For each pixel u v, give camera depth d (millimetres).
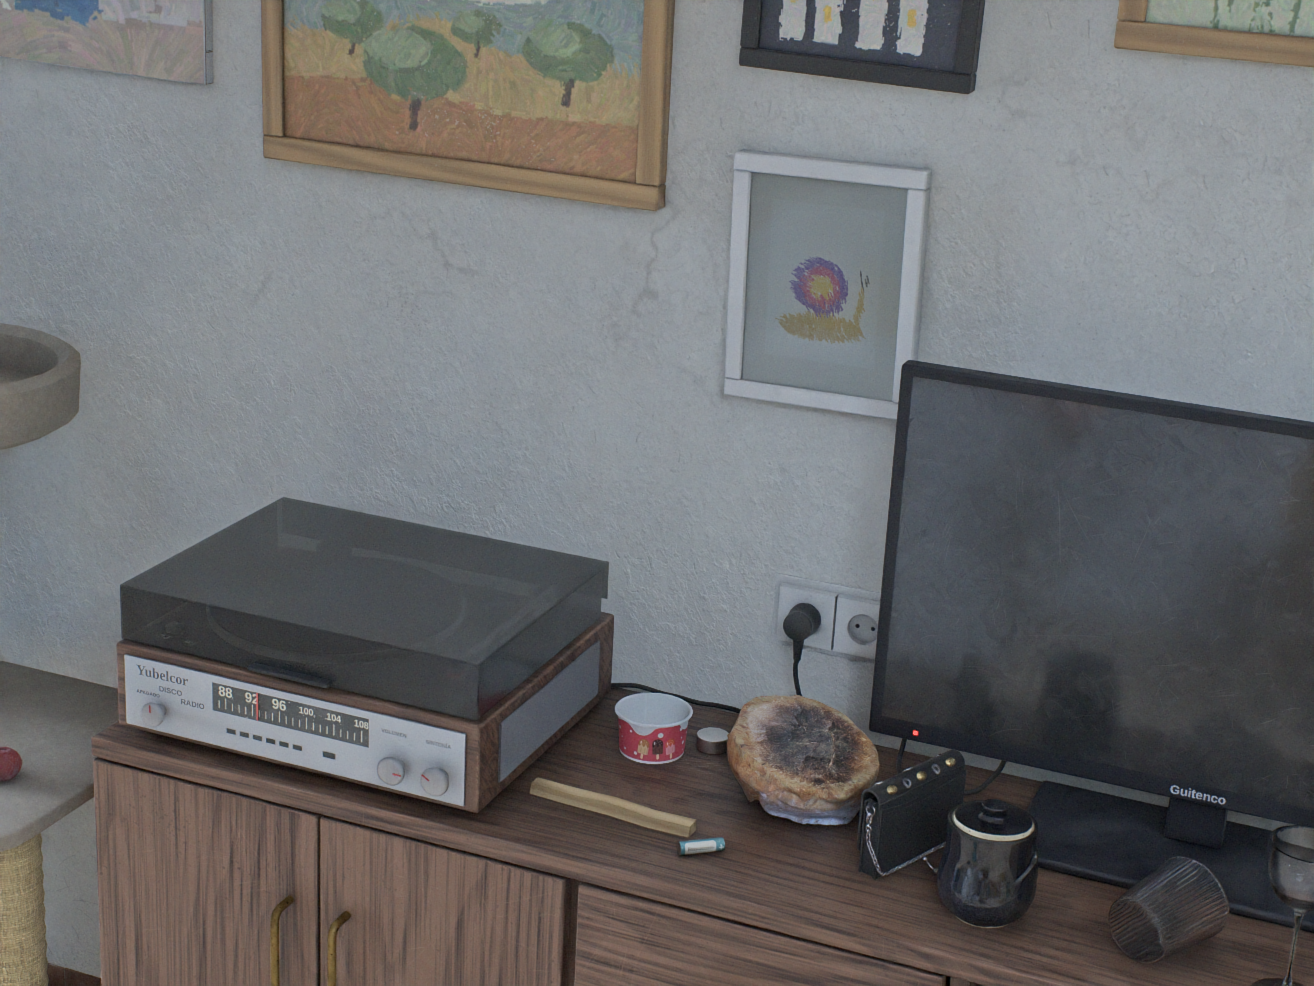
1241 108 2185
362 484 2735
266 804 2388
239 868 2430
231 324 2741
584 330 2548
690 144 2427
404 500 2717
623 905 2240
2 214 2831
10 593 3018
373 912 2373
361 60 2537
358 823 2346
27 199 2808
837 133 2357
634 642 2646
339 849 2365
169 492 2858
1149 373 2300
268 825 2395
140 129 2709
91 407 2867
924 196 2315
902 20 2275
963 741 2378
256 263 2700
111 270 2789
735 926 2193
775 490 2511
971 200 2320
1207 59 2184
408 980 2381
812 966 2171
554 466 2618
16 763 2640
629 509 2594
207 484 2830
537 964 2305
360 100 2553
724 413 2508
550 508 2637
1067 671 2305
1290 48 2125
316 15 2543
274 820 2389
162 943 2509
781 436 2488
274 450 2772
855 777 2323
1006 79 2268
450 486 2684
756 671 2591
